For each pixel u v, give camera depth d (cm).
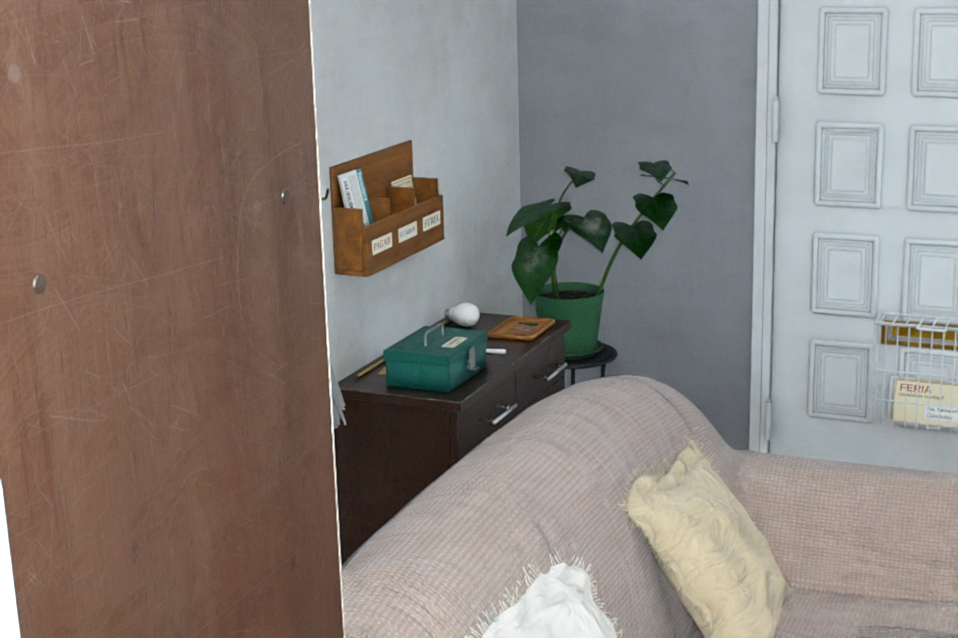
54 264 85.4
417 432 328.3
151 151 93.0
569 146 423.1
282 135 107.2
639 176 417.2
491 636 188.3
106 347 90.4
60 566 88.0
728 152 405.5
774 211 404.7
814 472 270.4
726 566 238.9
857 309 402.3
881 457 410.3
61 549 88.0
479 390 329.7
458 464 227.5
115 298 90.9
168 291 95.9
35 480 85.3
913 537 259.0
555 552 211.6
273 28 104.9
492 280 418.8
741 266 412.1
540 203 395.0
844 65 387.4
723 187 408.5
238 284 103.4
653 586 237.8
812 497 267.3
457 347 331.1
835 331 406.6
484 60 401.5
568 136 422.5
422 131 370.2
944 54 376.9
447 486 214.7
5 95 80.5
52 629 87.8
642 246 382.5
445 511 205.4
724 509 248.1
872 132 389.3
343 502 340.7
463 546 197.4
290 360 110.8
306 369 113.1
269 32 104.4
